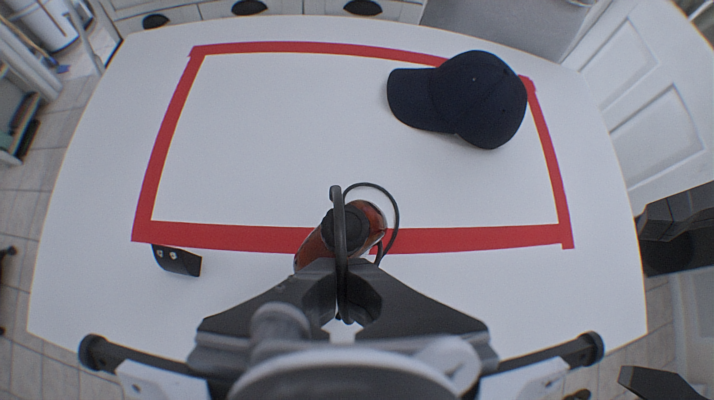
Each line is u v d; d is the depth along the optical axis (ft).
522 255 1.351
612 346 1.192
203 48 1.624
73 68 4.287
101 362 0.182
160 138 1.357
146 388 0.166
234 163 1.356
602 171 1.656
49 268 0.984
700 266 2.671
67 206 1.131
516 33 1.928
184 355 1.002
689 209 0.245
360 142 1.471
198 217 1.240
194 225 1.223
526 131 1.655
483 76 1.242
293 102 1.518
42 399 2.024
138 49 1.597
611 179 1.646
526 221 1.424
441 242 1.331
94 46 4.578
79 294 0.984
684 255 2.924
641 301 1.319
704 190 0.234
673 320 3.679
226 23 1.735
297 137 1.443
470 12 2.033
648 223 0.297
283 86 1.553
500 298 1.260
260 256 1.218
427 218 1.367
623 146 2.831
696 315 3.134
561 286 1.310
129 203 1.208
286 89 1.547
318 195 1.348
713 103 1.423
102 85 1.453
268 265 1.208
